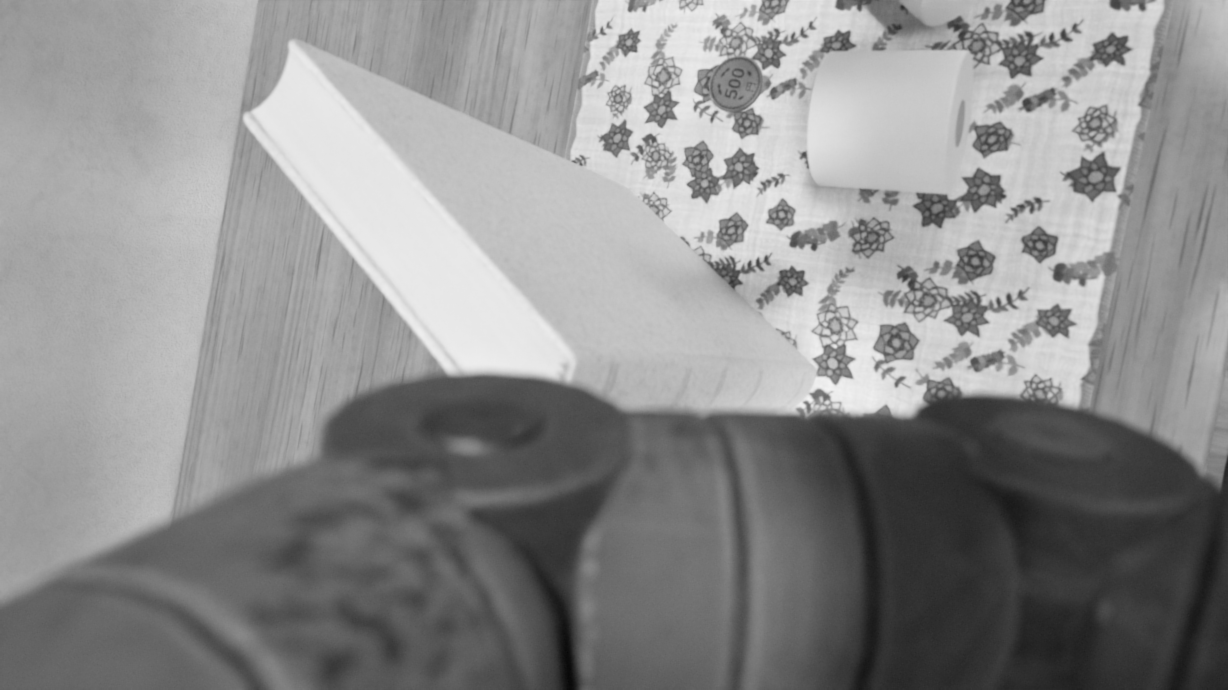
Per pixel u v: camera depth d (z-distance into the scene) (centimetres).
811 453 7.6
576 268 24.9
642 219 38.3
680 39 41.9
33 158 46.9
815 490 7.3
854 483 7.5
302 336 53.0
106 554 5.5
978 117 35.4
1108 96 33.3
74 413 51.2
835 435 8.1
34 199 47.3
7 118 45.5
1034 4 34.7
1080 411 9.1
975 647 7.2
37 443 49.7
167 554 5.3
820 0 38.7
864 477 7.5
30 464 49.5
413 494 6.2
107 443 53.3
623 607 6.8
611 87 43.6
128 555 5.4
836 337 37.6
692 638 6.9
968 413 8.9
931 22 34.4
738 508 7.2
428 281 21.6
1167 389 32.0
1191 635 6.9
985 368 34.8
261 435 54.1
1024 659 7.7
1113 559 7.3
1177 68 32.4
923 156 31.7
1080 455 7.9
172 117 53.2
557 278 22.9
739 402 30.5
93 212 50.1
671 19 42.2
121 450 54.1
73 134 48.4
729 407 30.0
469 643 5.6
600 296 24.2
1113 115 33.2
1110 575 7.3
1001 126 35.0
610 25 43.8
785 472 7.4
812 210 38.3
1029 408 9.1
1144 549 7.2
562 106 45.1
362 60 51.9
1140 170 32.8
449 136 27.2
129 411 54.1
